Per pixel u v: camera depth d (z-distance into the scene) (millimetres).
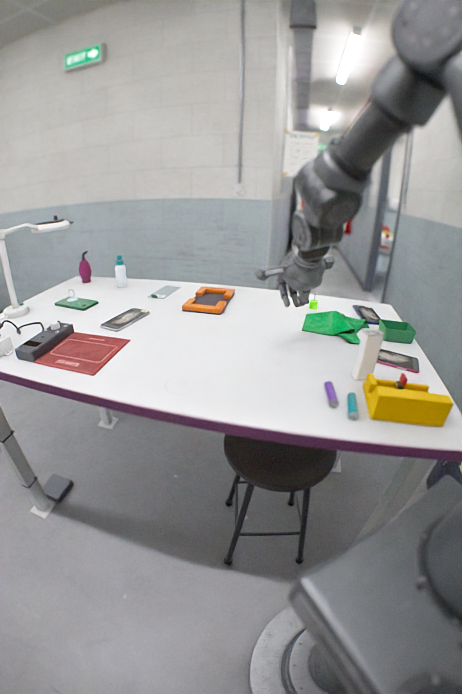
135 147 1932
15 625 679
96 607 796
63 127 1943
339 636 229
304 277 612
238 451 796
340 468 1379
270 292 1127
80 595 824
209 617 802
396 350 748
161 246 2253
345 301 1072
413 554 300
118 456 1436
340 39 1862
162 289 1139
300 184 432
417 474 537
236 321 885
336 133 5653
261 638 708
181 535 1083
